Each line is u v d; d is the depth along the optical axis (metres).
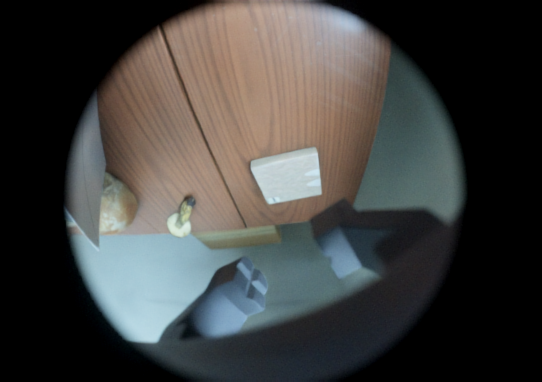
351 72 0.112
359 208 0.429
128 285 0.697
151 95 0.119
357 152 0.176
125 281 0.710
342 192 0.229
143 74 0.103
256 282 0.071
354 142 0.166
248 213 0.259
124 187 0.191
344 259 0.052
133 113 0.128
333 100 0.133
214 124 0.148
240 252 0.746
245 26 0.087
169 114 0.135
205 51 0.099
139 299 0.653
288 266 0.684
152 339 0.540
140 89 0.112
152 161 0.175
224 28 0.087
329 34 0.090
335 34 0.090
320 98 0.132
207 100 0.130
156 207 0.242
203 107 0.134
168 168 0.185
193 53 0.098
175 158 0.175
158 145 0.159
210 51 0.099
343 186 0.220
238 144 0.167
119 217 0.181
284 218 0.274
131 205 0.201
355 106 0.136
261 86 0.124
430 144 0.158
